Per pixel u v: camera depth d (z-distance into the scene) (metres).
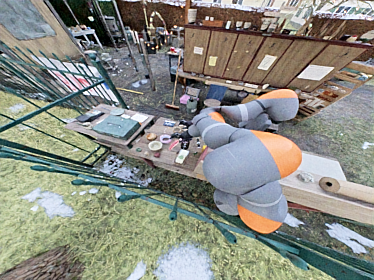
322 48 1.440
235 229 0.507
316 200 0.611
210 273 1.096
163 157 0.993
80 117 1.102
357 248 1.265
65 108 2.505
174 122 1.251
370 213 0.541
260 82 2.012
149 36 6.074
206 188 1.593
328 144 2.227
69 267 1.025
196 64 2.044
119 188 0.590
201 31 1.620
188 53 1.922
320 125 2.570
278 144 0.231
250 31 1.493
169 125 1.218
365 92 3.755
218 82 2.057
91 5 4.621
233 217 1.053
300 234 1.323
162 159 0.980
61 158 1.235
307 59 1.572
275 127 2.199
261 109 0.630
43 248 1.144
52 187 1.497
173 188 1.572
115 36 5.273
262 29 1.496
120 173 1.663
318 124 2.587
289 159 0.214
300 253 0.466
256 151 0.228
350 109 3.060
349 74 1.623
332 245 1.275
